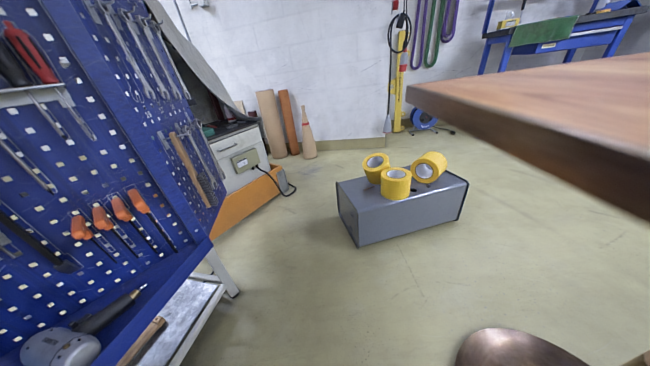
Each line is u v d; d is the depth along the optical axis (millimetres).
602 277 745
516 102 193
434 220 1015
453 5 1874
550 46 1513
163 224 628
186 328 682
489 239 952
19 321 465
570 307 678
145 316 500
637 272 743
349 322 730
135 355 632
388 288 817
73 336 416
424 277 836
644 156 95
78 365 393
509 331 634
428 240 994
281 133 2094
